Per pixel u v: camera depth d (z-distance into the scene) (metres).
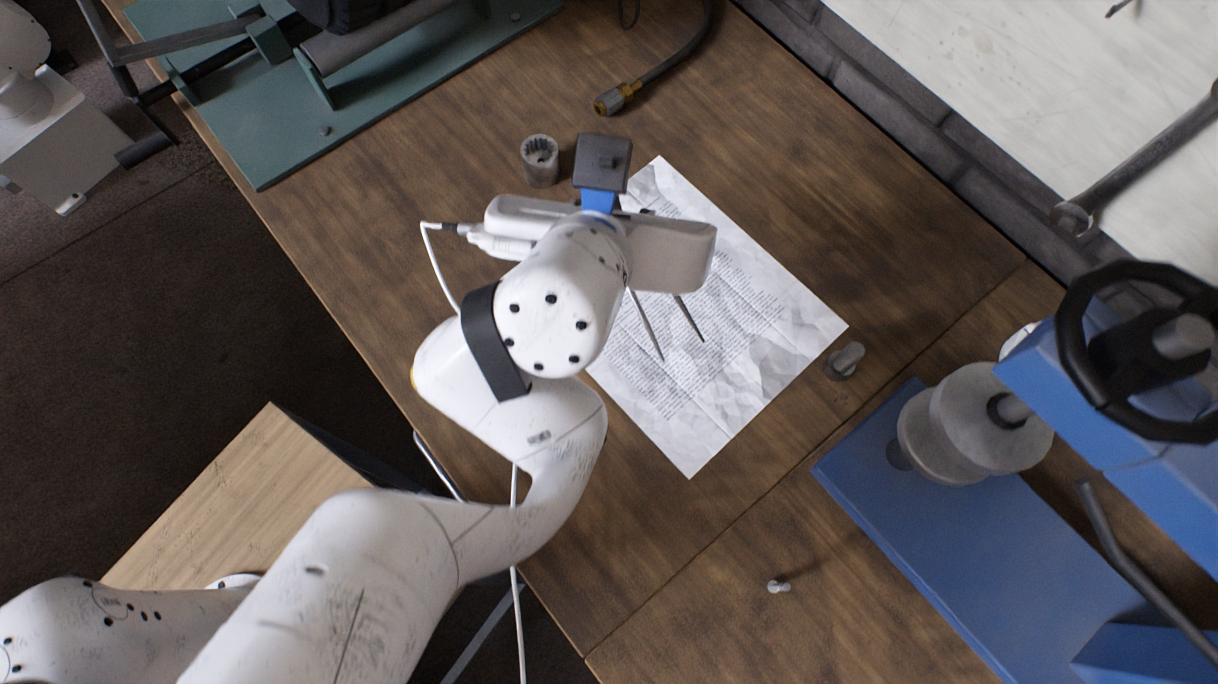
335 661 0.264
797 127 0.854
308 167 0.824
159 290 1.744
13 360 1.671
